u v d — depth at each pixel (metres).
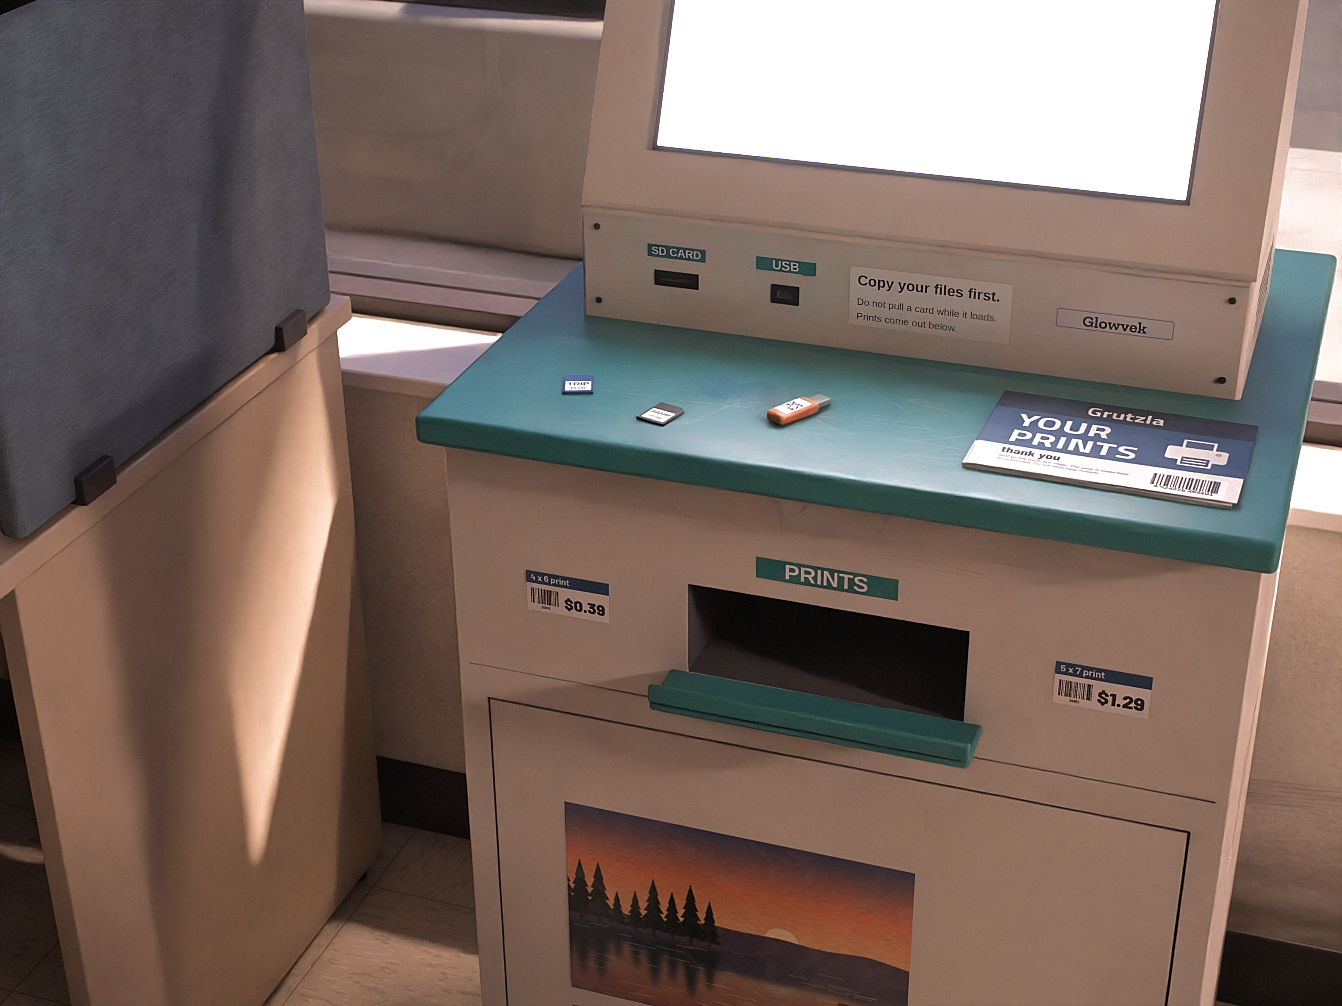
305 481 2.246
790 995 1.748
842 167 1.633
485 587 1.662
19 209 1.700
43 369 1.764
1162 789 1.535
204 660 2.098
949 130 1.606
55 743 1.868
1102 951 1.620
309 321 2.213
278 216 2.103
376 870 2.571
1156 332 1.584
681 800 1.693
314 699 2.346
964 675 1.625
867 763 1.614
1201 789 1.524
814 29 1.635
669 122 1.676
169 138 1.894
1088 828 1.573
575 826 1.743
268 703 2.242
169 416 1.965
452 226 4.452
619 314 1.734
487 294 2.475
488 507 1.625
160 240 1.905
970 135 1.601
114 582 1.920
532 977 1.840
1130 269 1.571
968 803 1.599
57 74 1.721
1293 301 1.760
